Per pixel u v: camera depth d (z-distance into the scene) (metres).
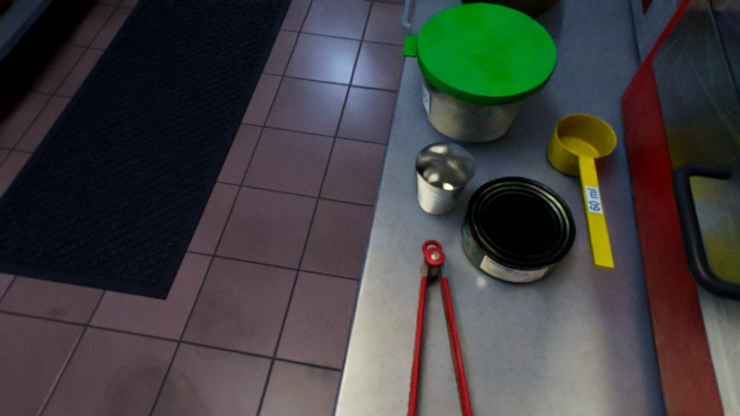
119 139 1.625
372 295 0.388
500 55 0.425
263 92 1.754
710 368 0.295
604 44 0.552
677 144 0.361
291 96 1.746
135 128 1.647
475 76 0.411
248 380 1.220
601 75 0.525
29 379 1.219
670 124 0.376
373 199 1.514
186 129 1.653
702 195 0.321
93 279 1.354
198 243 1.424
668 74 0.392
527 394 0.349
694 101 0.349
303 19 1.975
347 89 1.768
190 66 1.813
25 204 1.481
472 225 0.388
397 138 0.475
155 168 1.561
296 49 1.879
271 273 1.375
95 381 1.217
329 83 1.784
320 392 1.206
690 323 0.320
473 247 0.388
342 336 1.281
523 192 0.406
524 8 0.545
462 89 0.402
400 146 0.470
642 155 0.421
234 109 1.705
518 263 0.371
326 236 1.441
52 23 1.932
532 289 0.392
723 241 0.294
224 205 1.495
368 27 1.954
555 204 0.400
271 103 1.726
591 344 0.369
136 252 1.404
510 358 0.363
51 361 1.242
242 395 1.201
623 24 0.570
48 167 1.560
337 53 1.870
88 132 1.639
